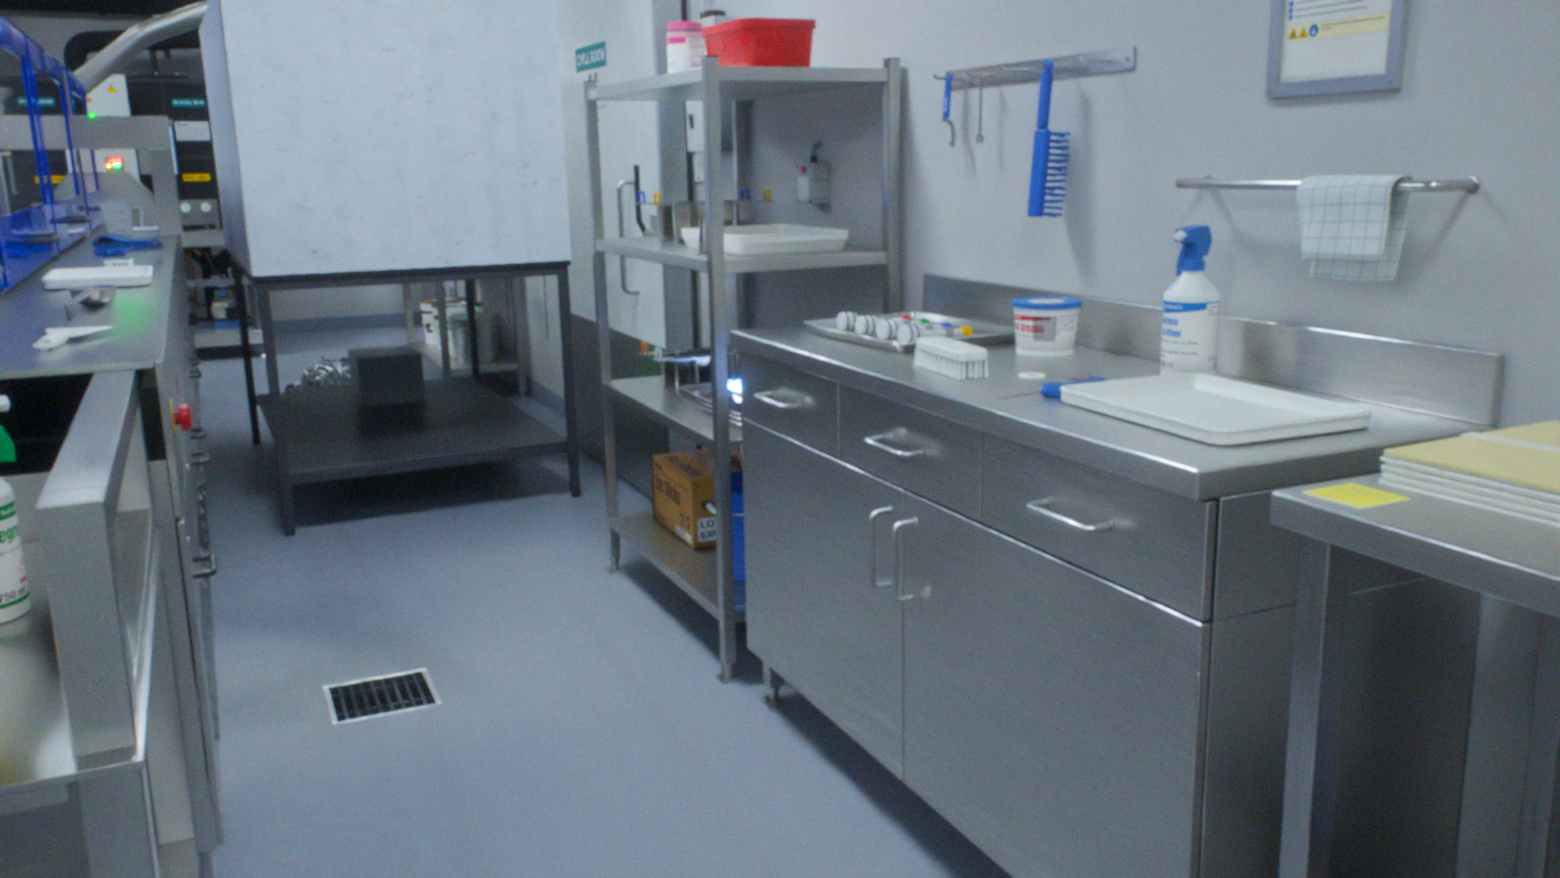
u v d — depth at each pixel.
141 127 4.843
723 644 3.168
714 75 2.872
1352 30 1.896
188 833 1.881
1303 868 1.500
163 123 4.870
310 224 4.338
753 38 3.038
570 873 2.350
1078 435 1.749
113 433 1.338
